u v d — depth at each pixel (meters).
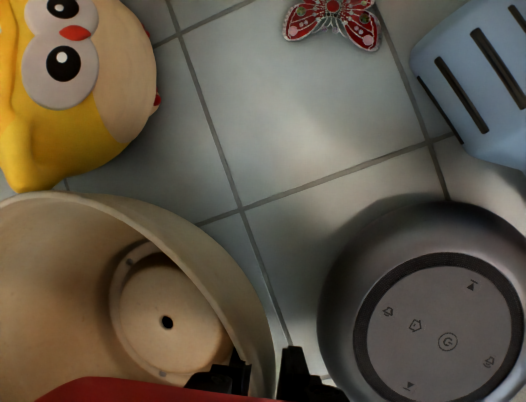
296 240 0.250
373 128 0.235
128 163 0.271
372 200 0.238
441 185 0.229
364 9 0.227
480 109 0.170
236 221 0.258
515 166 0.184
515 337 0.191
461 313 0.196
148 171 0.268
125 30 0.209
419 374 0.202
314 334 0.252
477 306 0.193
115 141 0.226
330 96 0.239
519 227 0.220
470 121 0.177
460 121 0.182
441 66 0.174
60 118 0.192
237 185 0.256
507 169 0.219
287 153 0.247
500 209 0.222
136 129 0.237
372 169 0.237
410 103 0.229
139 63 0.218
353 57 0.234
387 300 0.204
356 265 0.209
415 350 0.202
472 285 0.193
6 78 0.171
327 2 0.226
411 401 0.205
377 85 0.233
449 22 0.166
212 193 0.260
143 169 0.269
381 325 0.205
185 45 0.256
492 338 0.193
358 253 0.211
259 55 0.246
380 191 0.237
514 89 0.158
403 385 0.205
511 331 0.190
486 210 0.206
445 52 0.171
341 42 0.235
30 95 0.179
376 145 0.236
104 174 0.276
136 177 0.271
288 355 0.164
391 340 0.205
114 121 0.212
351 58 0.235
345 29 0.227
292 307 0.254
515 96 0.159
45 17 0.179
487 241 0.192
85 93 0.192
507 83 0.159
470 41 0.163
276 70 0.245
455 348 0.197
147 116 0.243
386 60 0.230
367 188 0.239
